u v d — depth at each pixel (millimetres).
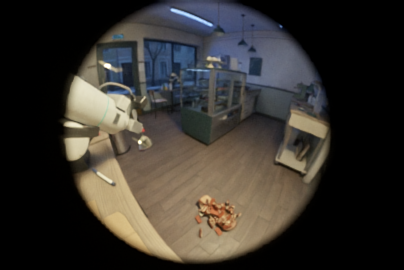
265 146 2009
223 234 779
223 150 1916
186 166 1572
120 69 2469
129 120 335
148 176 1372
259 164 1589
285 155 1551
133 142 2057
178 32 3177
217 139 2230
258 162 1629
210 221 864
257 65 3083
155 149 1897
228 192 1197
